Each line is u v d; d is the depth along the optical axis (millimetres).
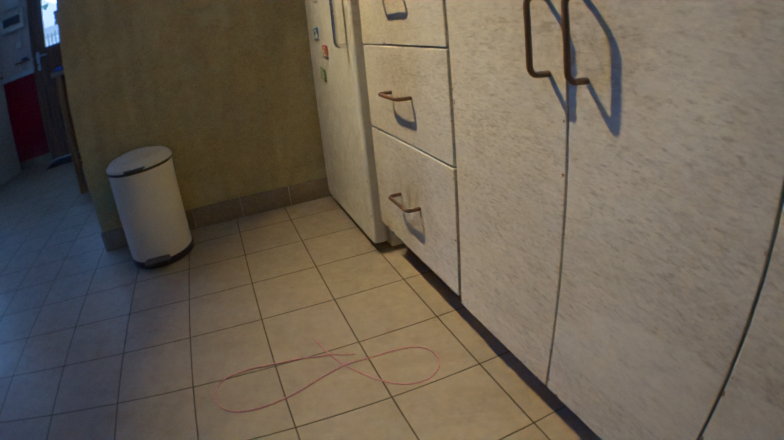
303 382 935
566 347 653
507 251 761
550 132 587
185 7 1447
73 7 1257
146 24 1408
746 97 307
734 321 361
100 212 1558
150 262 1403
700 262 398
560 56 528
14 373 911
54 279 1418
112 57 1395
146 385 921
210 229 1723
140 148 1439
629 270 502
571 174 568
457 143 836
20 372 918
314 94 1760
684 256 418
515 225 721
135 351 1038
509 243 750
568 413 779
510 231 739
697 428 415
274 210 1839
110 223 1589
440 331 1062
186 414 842
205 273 1403
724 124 338
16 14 2972
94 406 840
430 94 878
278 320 1151
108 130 1478
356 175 1417
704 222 385
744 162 326
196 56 1529
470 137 788
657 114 413
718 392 385
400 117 1045
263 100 1690
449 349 999
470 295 931
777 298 309
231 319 1164
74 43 1309
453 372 930
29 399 828
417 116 959
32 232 1905
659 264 454
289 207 1853
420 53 873
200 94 1585
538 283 694
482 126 743
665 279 449
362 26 1132
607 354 564
